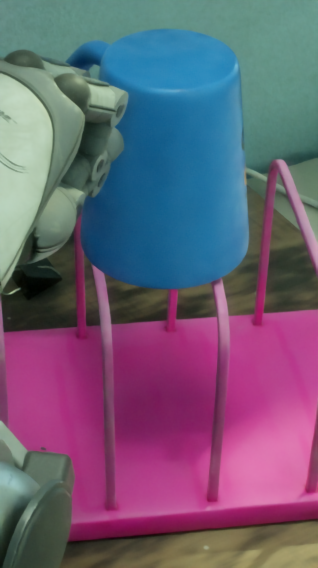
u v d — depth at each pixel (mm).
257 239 1060
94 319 980
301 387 903
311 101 1184
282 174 845
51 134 583
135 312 987
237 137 730
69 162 594
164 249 737
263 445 861
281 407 888
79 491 826
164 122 702
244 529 829
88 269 1025
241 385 903
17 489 486
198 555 812
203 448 857
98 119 629
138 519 813
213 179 725
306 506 827
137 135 709
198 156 714
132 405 886
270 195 890
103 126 645
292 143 1198
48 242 597
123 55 722
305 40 1144
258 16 1105
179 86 698
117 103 640
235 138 728
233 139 726
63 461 540
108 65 713
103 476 837
